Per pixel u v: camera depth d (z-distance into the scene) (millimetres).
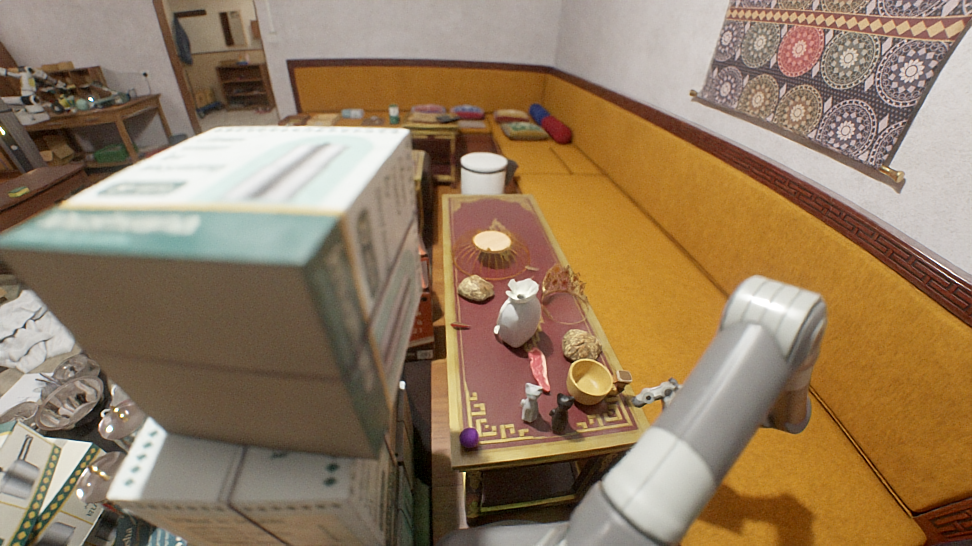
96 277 207
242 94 5556
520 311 868
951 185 680
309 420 315
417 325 1469
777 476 813
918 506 665
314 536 406
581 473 1012
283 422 320
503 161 2215
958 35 622
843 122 947
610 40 2530
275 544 418
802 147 1136
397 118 3385
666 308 1363
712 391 334
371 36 3455
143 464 326
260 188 274
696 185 1598
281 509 334
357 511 368
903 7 720
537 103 4045
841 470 811
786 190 1140
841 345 932
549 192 2229
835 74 949
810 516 719
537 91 3957
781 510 739
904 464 711
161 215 231
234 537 387
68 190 1981
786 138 1200
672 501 300
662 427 348
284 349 249
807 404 576
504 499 1054
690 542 705
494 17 3508
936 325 666
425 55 3653
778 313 334
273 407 303
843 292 929
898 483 719
